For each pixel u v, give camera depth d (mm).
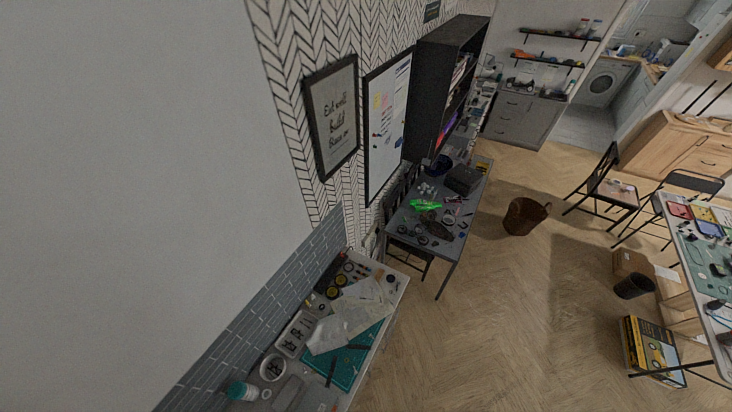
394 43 1236
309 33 742
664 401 1845
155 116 483
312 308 1388
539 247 2767
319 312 1374
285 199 931
